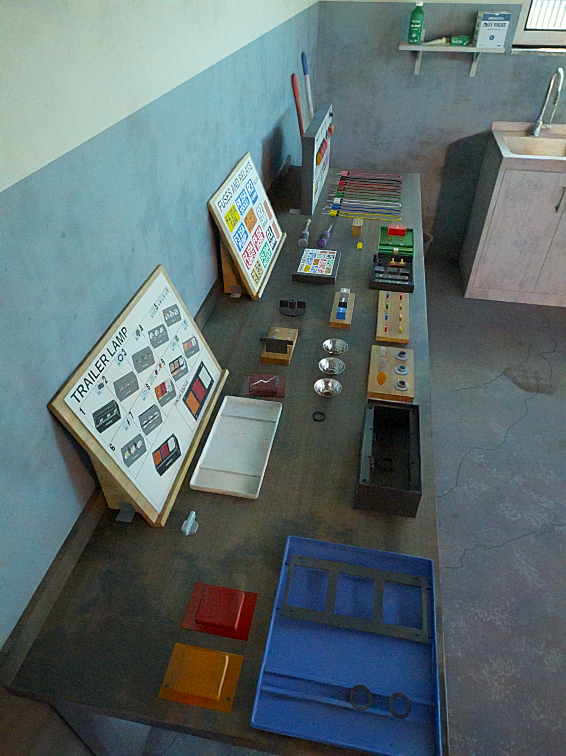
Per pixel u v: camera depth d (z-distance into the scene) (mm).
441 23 2832
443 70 2970
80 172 791
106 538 934
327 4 2871
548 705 1522
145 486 936
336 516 972
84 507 926
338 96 3155
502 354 2833
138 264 1027
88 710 749
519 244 3009
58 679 755
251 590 859
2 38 603
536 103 2991
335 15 2897
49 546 832
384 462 1069
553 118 3023
